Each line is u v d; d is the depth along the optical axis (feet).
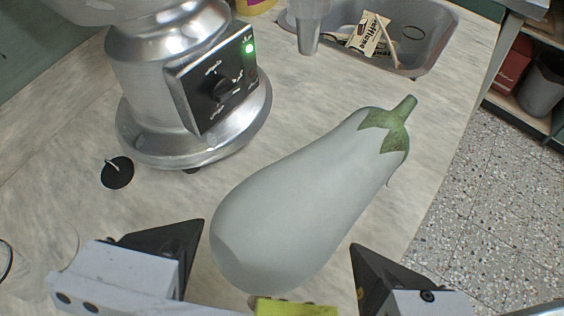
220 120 1.107
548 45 4.893
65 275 0.309
